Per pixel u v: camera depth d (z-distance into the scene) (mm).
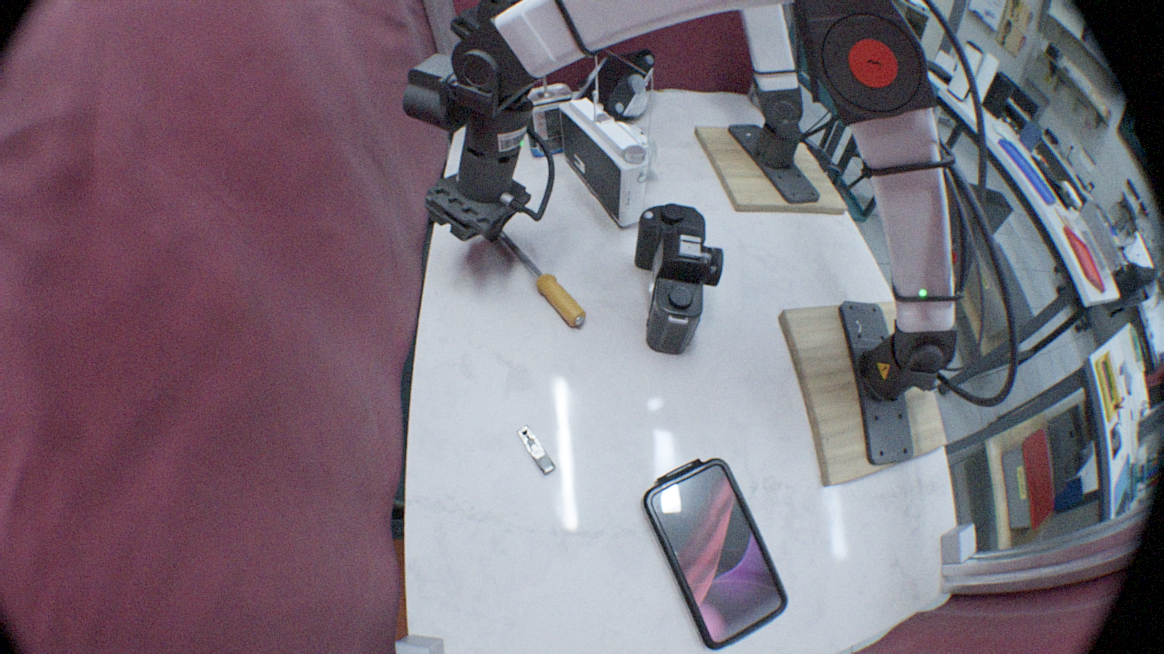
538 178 547
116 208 82
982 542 642
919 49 79
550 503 342
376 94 355
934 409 308
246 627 123
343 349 299
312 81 222
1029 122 421
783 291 421
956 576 205
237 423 168
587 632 281
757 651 247
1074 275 275
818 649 233
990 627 94
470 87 243
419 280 468
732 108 621
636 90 533
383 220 369
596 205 509
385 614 273
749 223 475
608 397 384
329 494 251
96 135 59
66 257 59
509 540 328
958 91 556
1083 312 403
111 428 84
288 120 204
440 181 366
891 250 199
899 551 260
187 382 134
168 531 101
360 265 324
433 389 406
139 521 86
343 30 262
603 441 364
